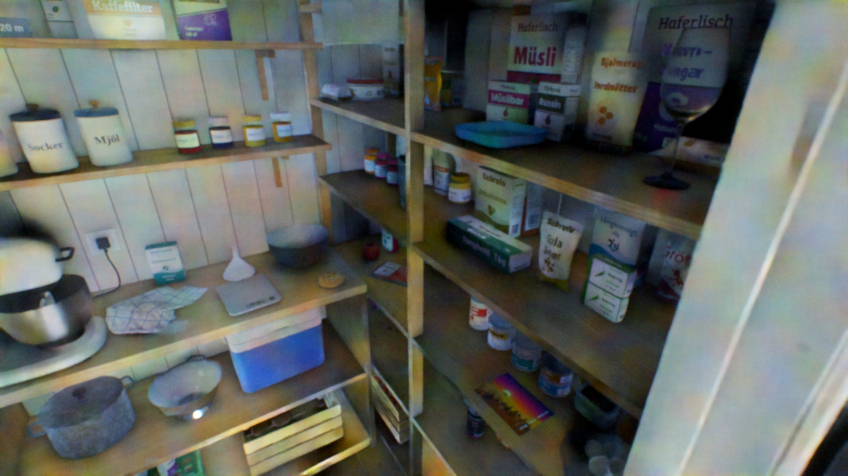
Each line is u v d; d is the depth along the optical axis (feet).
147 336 4.150
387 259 5.970
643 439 1.407
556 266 3.129
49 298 3.907
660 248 3.206
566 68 3.282
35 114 3.635
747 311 1.061
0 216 4.207
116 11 3.946
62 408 4.450
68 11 3.797
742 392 1.141
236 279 5.115
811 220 0.931
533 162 2.569
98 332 4.023
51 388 3.621
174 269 5.013
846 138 0.854
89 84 4.210
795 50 0.859
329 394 6.384
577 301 3.056
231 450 6.076
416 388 4.738
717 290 1.097
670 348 1.248
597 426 3.371
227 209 5.396
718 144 2.255
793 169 0.906
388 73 5.594
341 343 6.274
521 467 4.336
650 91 2.718
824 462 3.792
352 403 6.755
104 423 4.506
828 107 0.838
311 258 5.287
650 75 2.695
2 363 3.613
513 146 2.952
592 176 2.310
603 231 3.318
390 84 5.614
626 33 3.045
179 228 5.165
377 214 4.556
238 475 5.728
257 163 5.391
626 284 2.684
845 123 0.850
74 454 4.448
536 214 3.995
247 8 4.711
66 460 4.476
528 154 2.755
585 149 2.910
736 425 1.175
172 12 4.361
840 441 4.204
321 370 5.753
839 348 0.983
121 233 4.842
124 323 4.218
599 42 3.236
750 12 2.189
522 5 3.606
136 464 4.445
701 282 1.127
